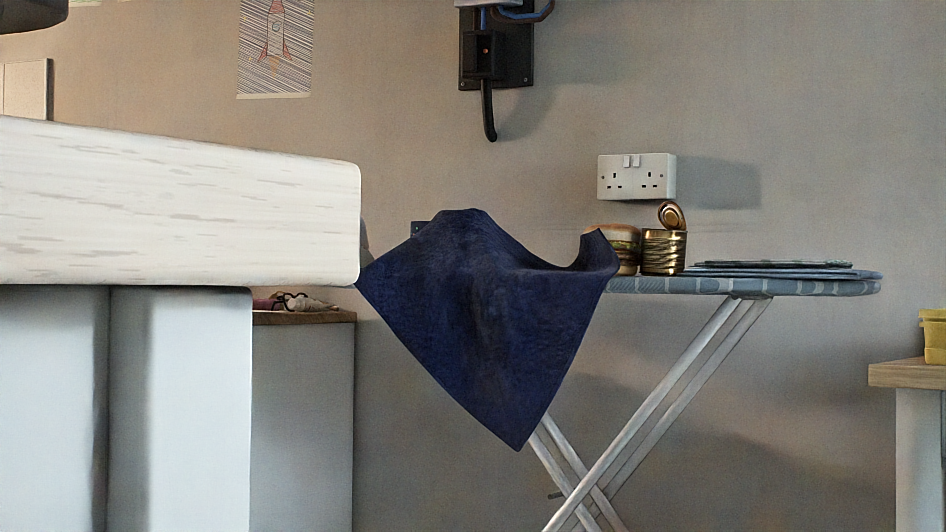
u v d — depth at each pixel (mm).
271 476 2808
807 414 2565
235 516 383
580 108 2807
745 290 2261
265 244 363
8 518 332
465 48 2848
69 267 306
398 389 3012
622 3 2765
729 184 2647
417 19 3005
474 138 2929
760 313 2456
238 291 384
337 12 3111
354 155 3081
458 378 2466
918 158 2473
